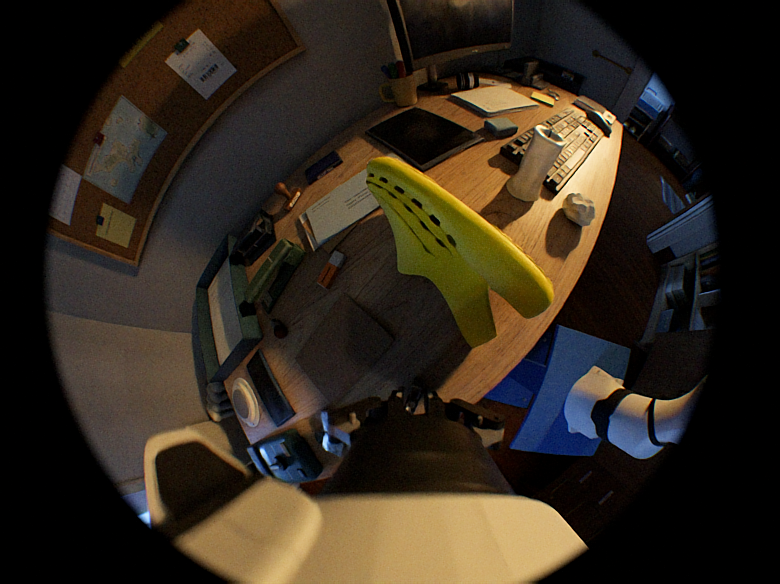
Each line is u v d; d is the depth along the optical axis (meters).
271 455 0.182
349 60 0.249
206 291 0.414
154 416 0.231
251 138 0.283
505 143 0.246
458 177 0.256
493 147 0.251
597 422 0.114
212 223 0.353
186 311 0.426
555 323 0.674
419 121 0.316
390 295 0.238
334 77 0.275
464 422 0.101
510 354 0.170
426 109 0.340
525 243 0.197
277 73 0.196
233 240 0.376
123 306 0.192
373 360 0.216
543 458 0.437
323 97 0.308
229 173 0.305
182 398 0.394
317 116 0.345
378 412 0.129
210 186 0.287
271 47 0.134
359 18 0.150
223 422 0.536
